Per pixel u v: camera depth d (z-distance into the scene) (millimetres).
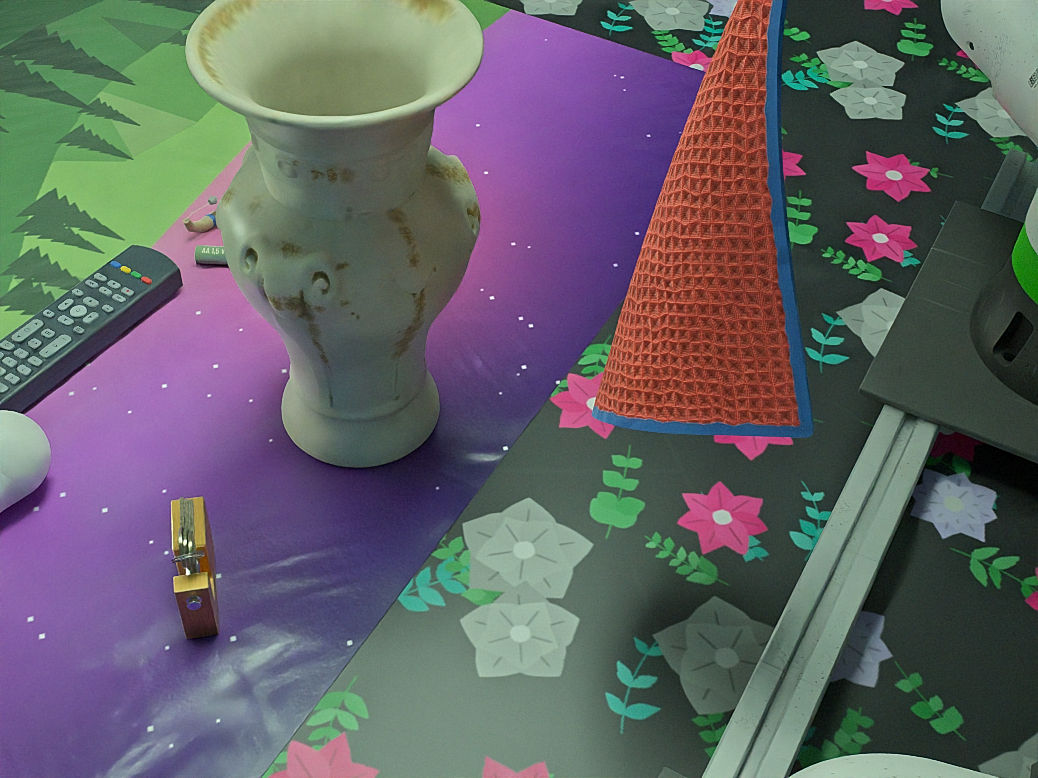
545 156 1143
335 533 842
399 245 737
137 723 741
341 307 741
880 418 881
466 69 687
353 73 774
